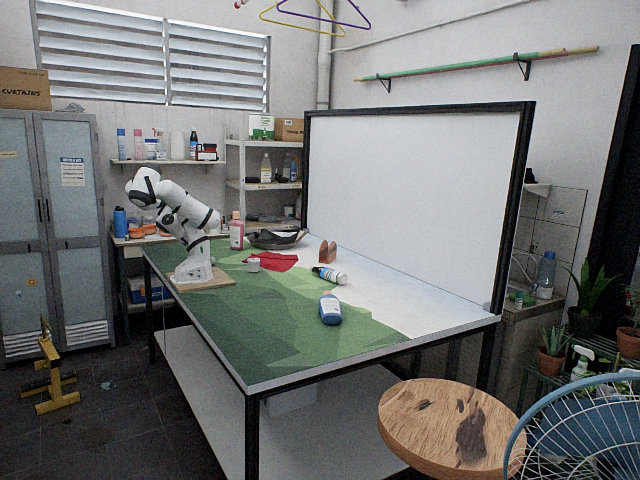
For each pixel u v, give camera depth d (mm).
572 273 2139
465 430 1412
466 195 2161
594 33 2147
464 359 2474
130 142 3429
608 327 2230
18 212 2797
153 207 2173
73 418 2530
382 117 2641
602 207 2194
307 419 2245
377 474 1902
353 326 1852
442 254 2333
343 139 3011
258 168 4045
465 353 2465
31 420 2500
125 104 3348
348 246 3084
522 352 2287
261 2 3701
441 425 1431
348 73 3891
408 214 2528
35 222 2859
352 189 2977
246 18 3667
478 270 2142
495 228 2036
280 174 4178
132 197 1947
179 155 3497
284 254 2897
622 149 2126
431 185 2353
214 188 3871
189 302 2034
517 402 2384
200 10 3467
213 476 2149
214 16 3532
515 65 2516
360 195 2906
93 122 2888
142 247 2921
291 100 4055
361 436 2136
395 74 3214
